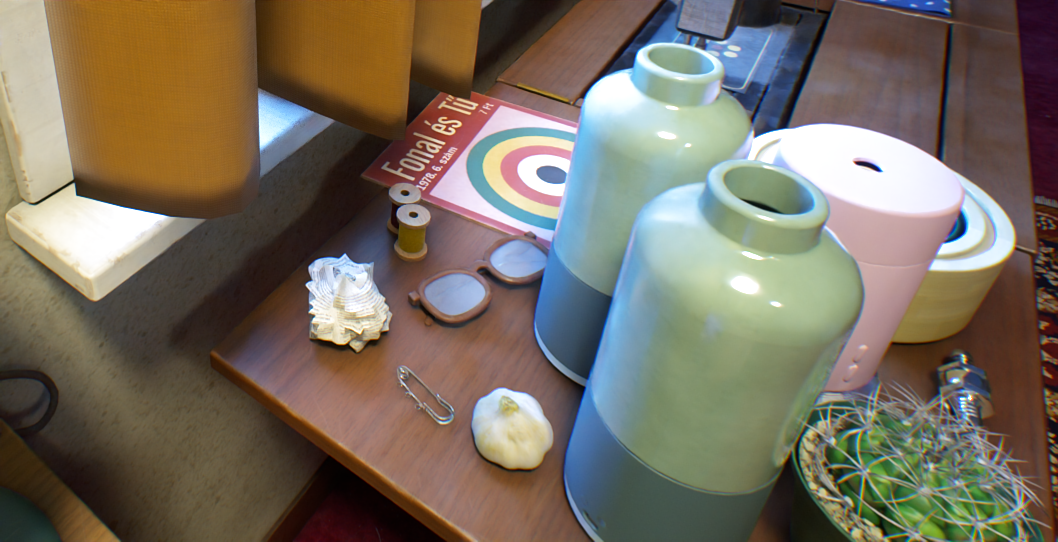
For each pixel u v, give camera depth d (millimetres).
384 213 673
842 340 308
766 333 302
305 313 573
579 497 420
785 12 993
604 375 383
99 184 299
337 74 338
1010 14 979
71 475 672
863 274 402
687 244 326
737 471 344
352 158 926
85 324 625
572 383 512
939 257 506
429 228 654
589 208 450
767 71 860
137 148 282
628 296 355
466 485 452
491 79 1245
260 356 540
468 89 361
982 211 546
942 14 981
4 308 549
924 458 351
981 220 532
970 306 515
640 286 343
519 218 657
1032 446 463
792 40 924
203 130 272
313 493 1152
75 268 478
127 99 272
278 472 1038
